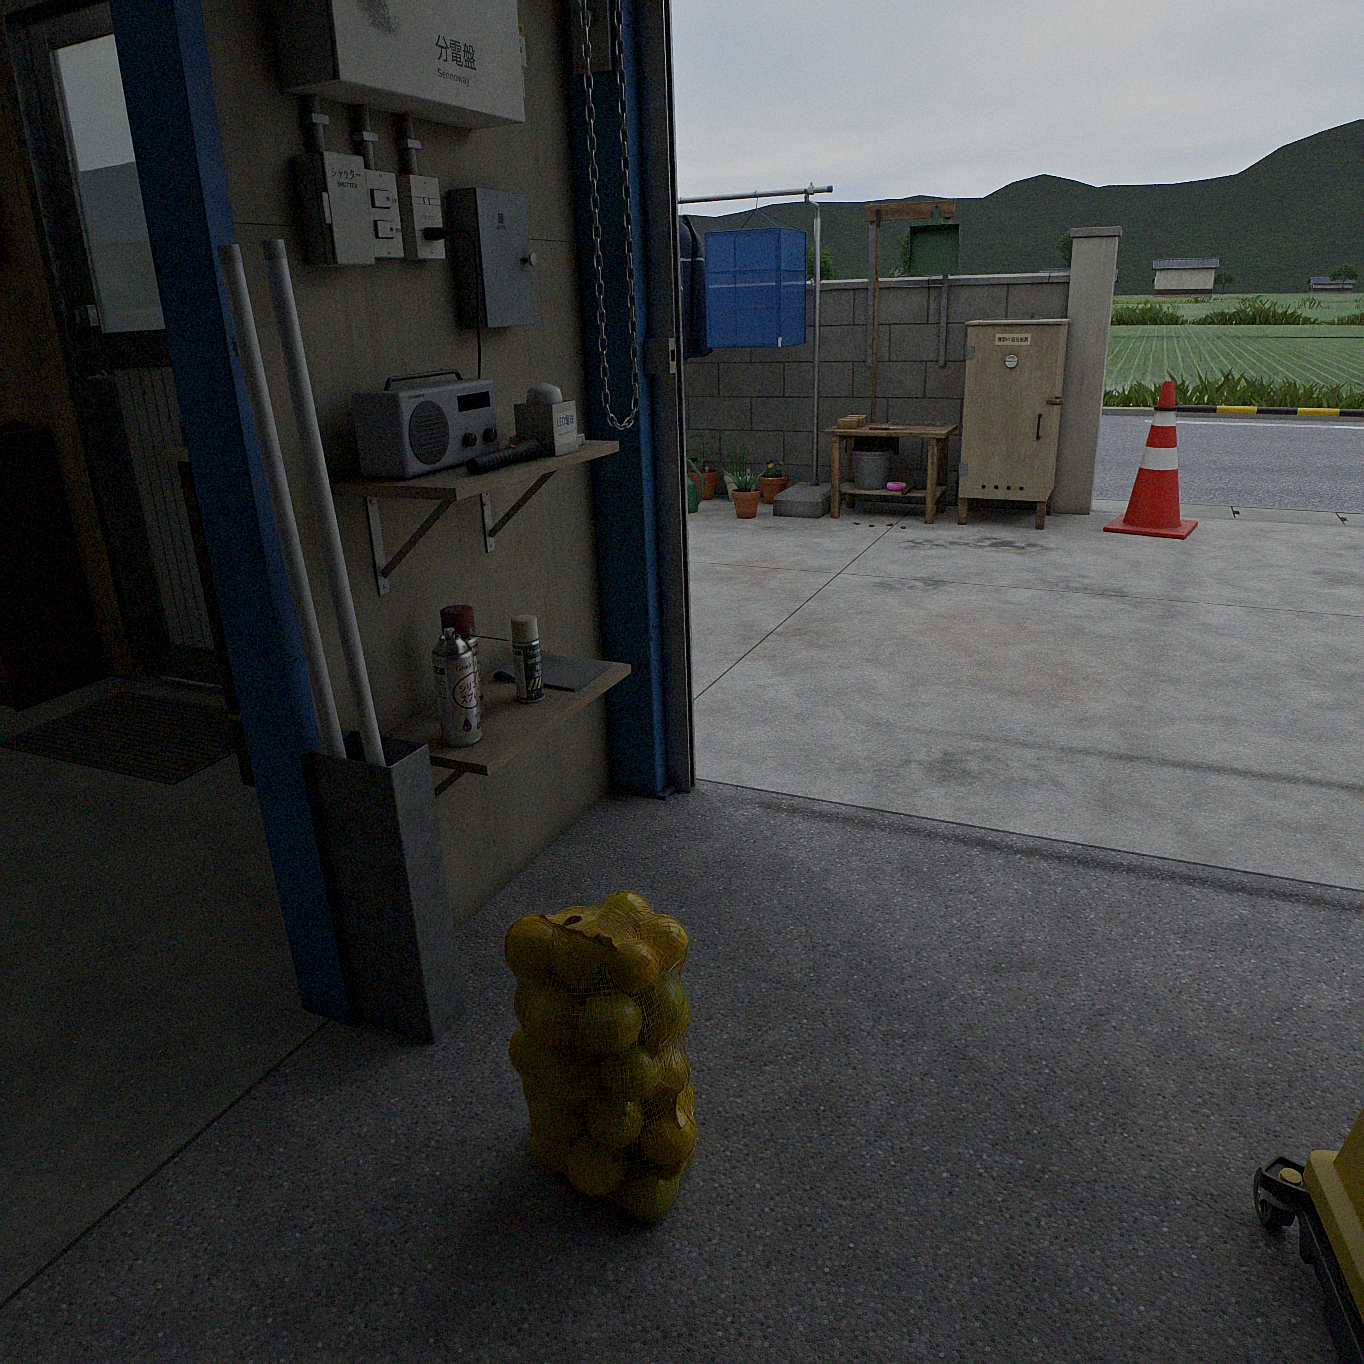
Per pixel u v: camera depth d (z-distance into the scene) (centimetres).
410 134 149.7
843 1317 114.1
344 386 147.1
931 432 494.2
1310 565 412.6
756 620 367.7
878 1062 153.5
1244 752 249.2
